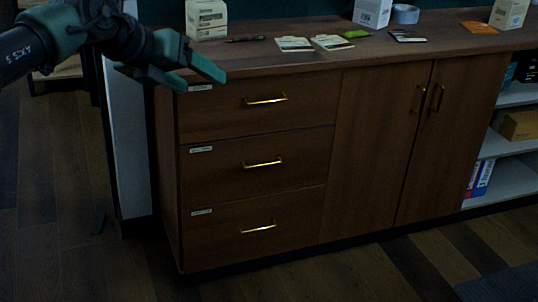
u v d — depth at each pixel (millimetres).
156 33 759
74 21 632
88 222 2245
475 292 2048
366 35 1815
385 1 1842
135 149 1987
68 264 2033
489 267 2183
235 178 1728
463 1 2193
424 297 2017
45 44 607
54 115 2992
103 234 2189
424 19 2026
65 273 1993
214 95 1532
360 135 1834
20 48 584
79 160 2632
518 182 2526
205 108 1544
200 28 1640
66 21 624
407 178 2050
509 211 2521
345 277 2077
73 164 2599
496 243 2315
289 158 1769
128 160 2001
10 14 4341
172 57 751
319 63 1594
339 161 1864
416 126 1914
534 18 2141
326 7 1967
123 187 2057
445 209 2251
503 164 2656
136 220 2149
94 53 1879
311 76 1624
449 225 2399
